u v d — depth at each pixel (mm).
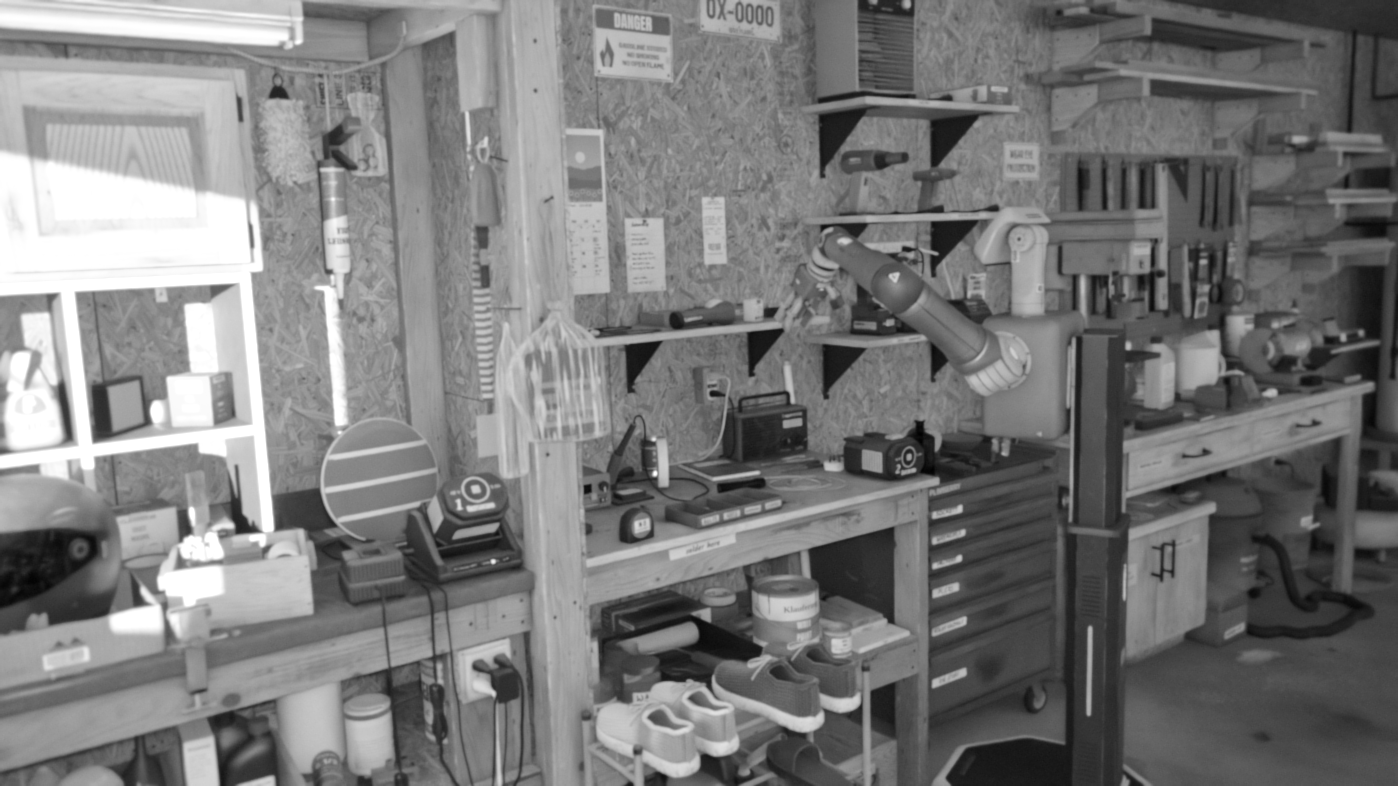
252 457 2178
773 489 2806
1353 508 4489
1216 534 4387
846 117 3263
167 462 2351
